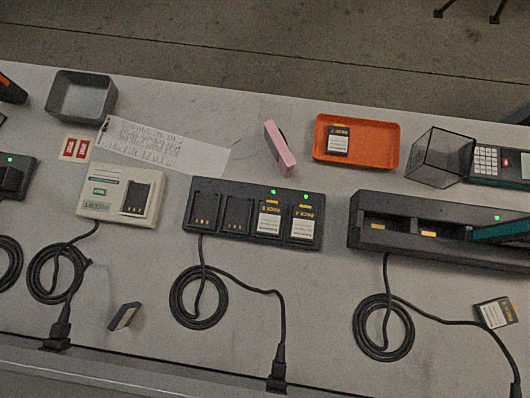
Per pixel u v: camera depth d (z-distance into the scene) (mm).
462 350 521
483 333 527
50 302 546
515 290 543
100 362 416
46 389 382
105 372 413
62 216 591
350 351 524
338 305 542
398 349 519
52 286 549
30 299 554
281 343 432
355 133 617
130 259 569
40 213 593
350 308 541
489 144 583
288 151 549
